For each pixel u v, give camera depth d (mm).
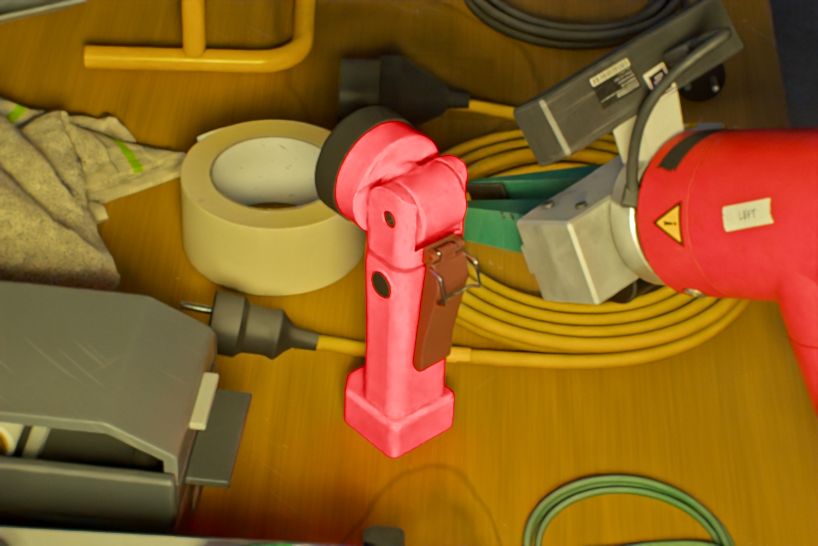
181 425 1096
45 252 1268
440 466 1214
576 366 1279
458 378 1273
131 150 1423
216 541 1016
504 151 1434
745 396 1271
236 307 1261
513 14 1571
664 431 1244
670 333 1288
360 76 1435
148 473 1080
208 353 1147
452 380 1272
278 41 1556
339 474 1205
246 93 1502
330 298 1327
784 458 1230
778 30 3336
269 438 1226
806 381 992
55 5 1538
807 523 1190
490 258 1365
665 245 1014
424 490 1198
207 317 1308
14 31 1552
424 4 1604
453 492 1197
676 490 1195
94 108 1479
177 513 1100
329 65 1534
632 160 1024
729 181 980
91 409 1077
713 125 1093
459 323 1306
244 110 1485
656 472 1217
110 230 1372
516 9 1604
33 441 1134
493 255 1368
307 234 1304
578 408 1257
